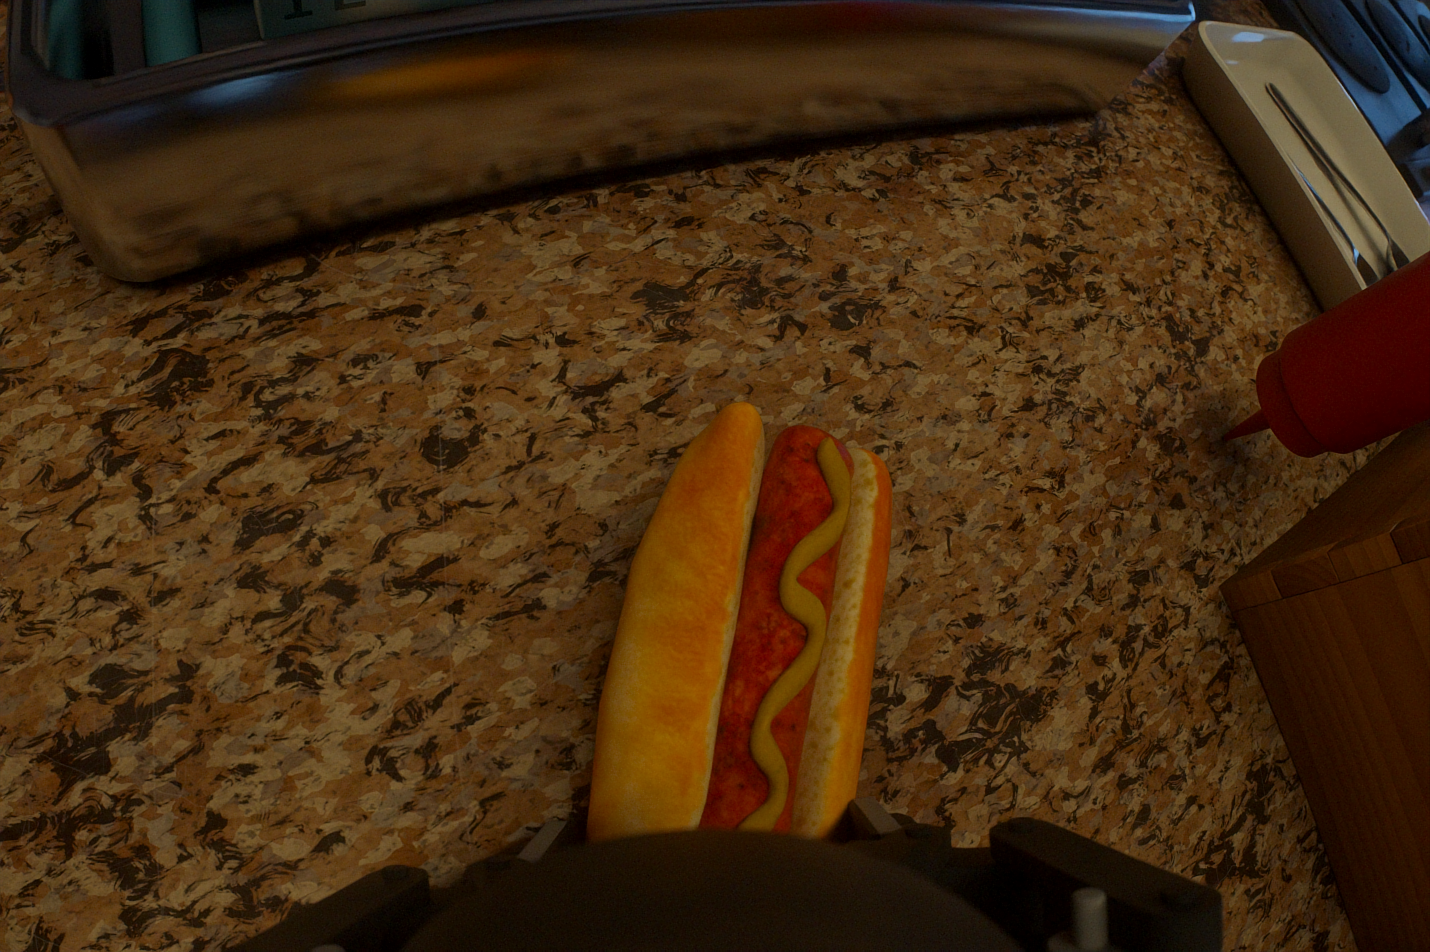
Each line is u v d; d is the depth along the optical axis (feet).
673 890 0.170
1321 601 0.851
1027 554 0.891
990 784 0.786
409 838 0.604
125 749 0.548
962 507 0.881
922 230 0.999
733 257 0.889
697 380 0.824
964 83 0.975
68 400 0.611
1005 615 0.855
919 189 1.023
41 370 0.608
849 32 0.785
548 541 0.723
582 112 0.739
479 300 0.774
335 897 0.400
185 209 0.597
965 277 0.997
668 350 0.824
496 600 0.691
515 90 0.668
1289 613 0.895
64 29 0.516
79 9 0.583
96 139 0.480
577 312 0.805
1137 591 0.930
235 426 0.659
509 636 0.685
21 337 0.609
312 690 0.616
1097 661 0.877
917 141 1.055
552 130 0.744
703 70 0.754
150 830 0.535
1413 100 1.948
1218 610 0.969
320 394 0.694
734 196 0.918
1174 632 0.931
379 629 0.650
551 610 0.704
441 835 0.614
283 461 0.665
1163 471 1.010
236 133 0.554
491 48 0.608
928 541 0.853
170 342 0.659
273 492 0.654
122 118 0.478
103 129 0.477
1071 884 0.364
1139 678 0.890
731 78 0.785
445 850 0.611
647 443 0.784
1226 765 0.896
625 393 0.794
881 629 0.802
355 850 0.587
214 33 0.733
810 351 0.881
